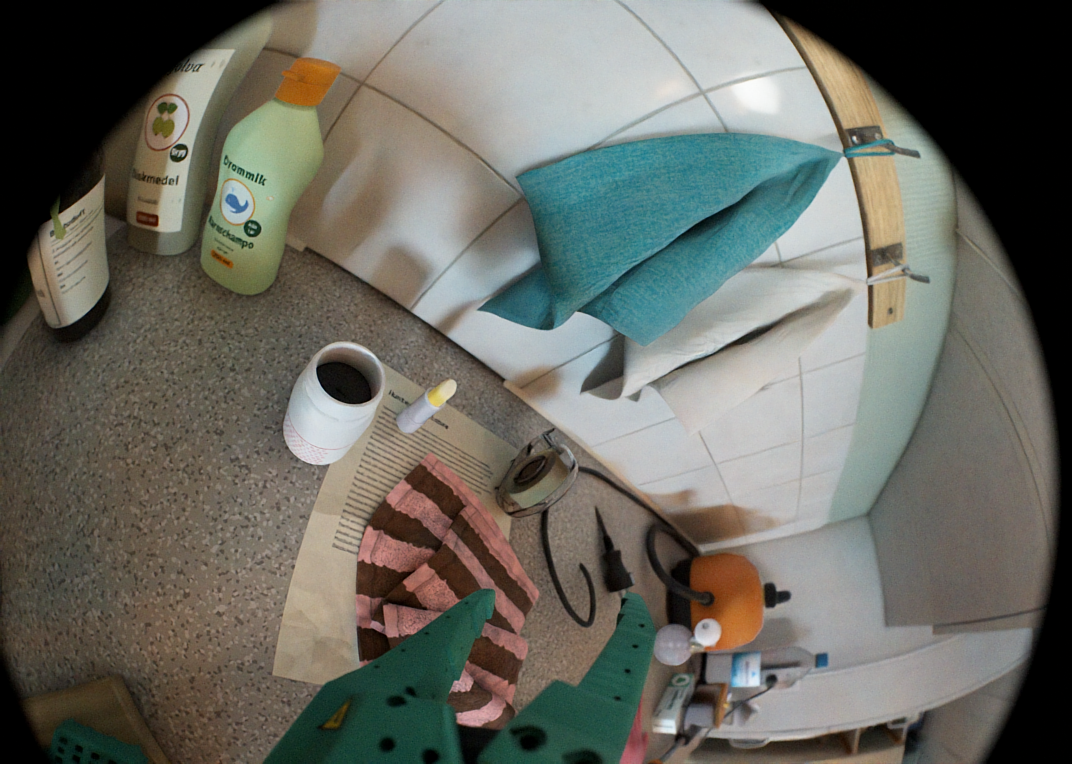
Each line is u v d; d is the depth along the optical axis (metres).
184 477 0.112
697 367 0.206
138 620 0.073
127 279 0.067
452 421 0.272
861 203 0.067
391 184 0.146
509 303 0.212
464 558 0.220
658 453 0.433
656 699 0.451
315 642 0.149
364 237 0.185
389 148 0.119
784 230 0.097
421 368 0.259
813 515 0.563
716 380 0.198
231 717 0.096
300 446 0.154
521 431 0.341
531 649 0.274
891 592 0.375
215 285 0.127
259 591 0.134
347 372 0.149
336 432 0.143
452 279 0.227
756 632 0.459
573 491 0.389
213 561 0.118
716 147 0.078
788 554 0.686
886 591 0.405
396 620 0.173
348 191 0.145
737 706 0.522
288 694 0.126
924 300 0.092
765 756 1.120
